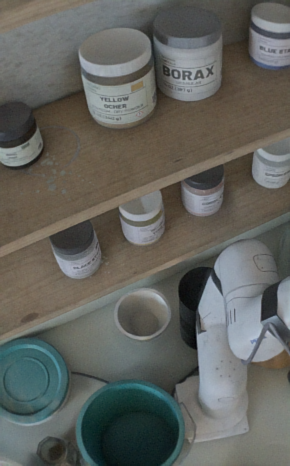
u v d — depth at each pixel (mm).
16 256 840
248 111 624
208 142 597
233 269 641
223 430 902
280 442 939
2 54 571
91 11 579
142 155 592
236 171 906
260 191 876
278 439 943
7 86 615
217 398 765
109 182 573
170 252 820
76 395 1036
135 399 933
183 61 583
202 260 1193
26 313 777
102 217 871
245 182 890
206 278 995
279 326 549
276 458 920
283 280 570
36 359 1060
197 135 605
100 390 853
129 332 1084
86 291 792
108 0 576
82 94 668
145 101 595
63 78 647
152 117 629
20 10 292
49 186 576
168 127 616
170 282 1174
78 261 759
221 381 750
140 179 572
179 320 1118
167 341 1092
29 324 770
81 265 770
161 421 983
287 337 560
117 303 1077
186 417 918
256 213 850
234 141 595
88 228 753
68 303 782
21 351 1075
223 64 684
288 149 813
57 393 1007
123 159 591
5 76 600
